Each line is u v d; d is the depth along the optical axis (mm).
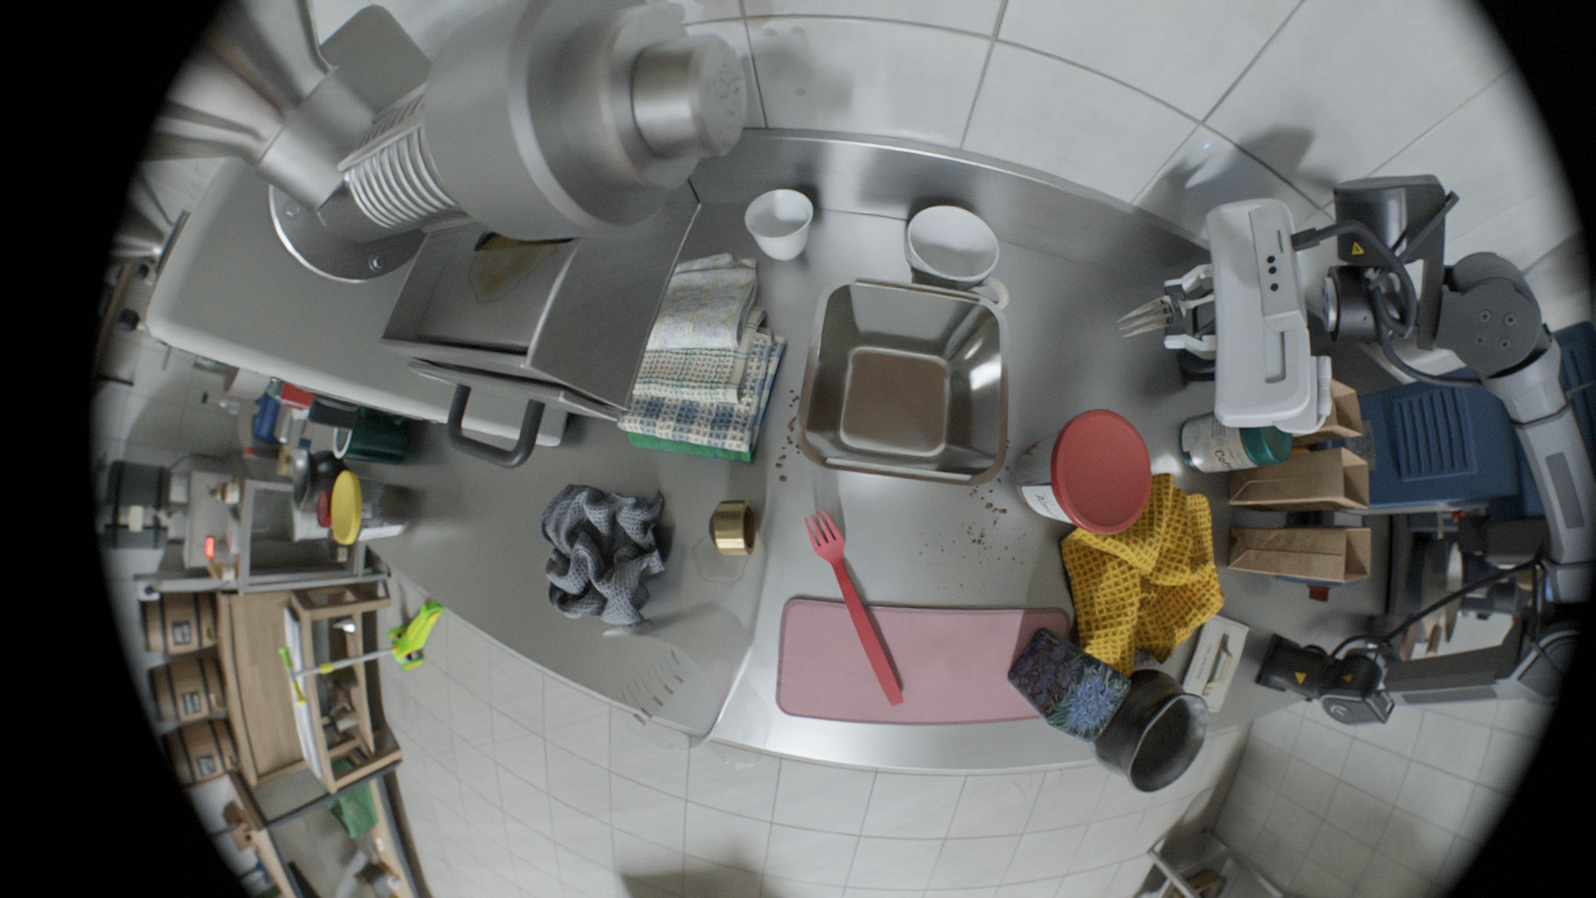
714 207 388
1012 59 189
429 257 119
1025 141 260
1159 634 250
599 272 122
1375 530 298
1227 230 192
